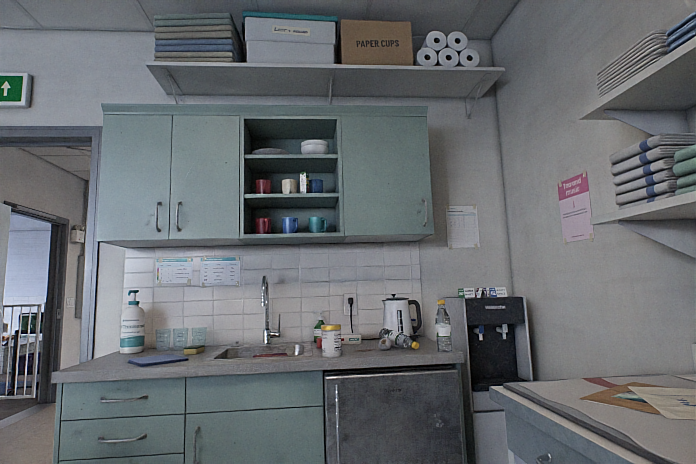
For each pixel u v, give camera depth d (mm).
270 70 2226
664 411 888
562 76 1967
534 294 2246
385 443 1701
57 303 5043
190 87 2381
